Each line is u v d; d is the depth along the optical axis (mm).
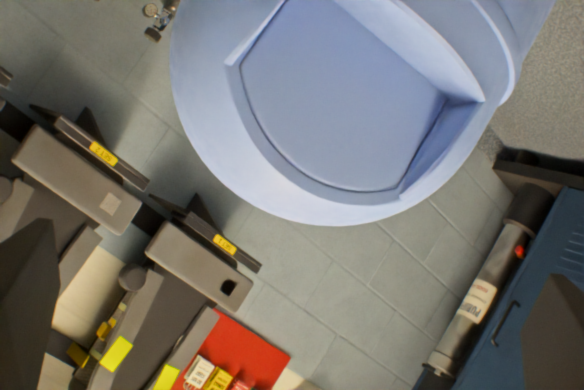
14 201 1890
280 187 997
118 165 2003
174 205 2222
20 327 70
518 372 2613
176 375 2245
